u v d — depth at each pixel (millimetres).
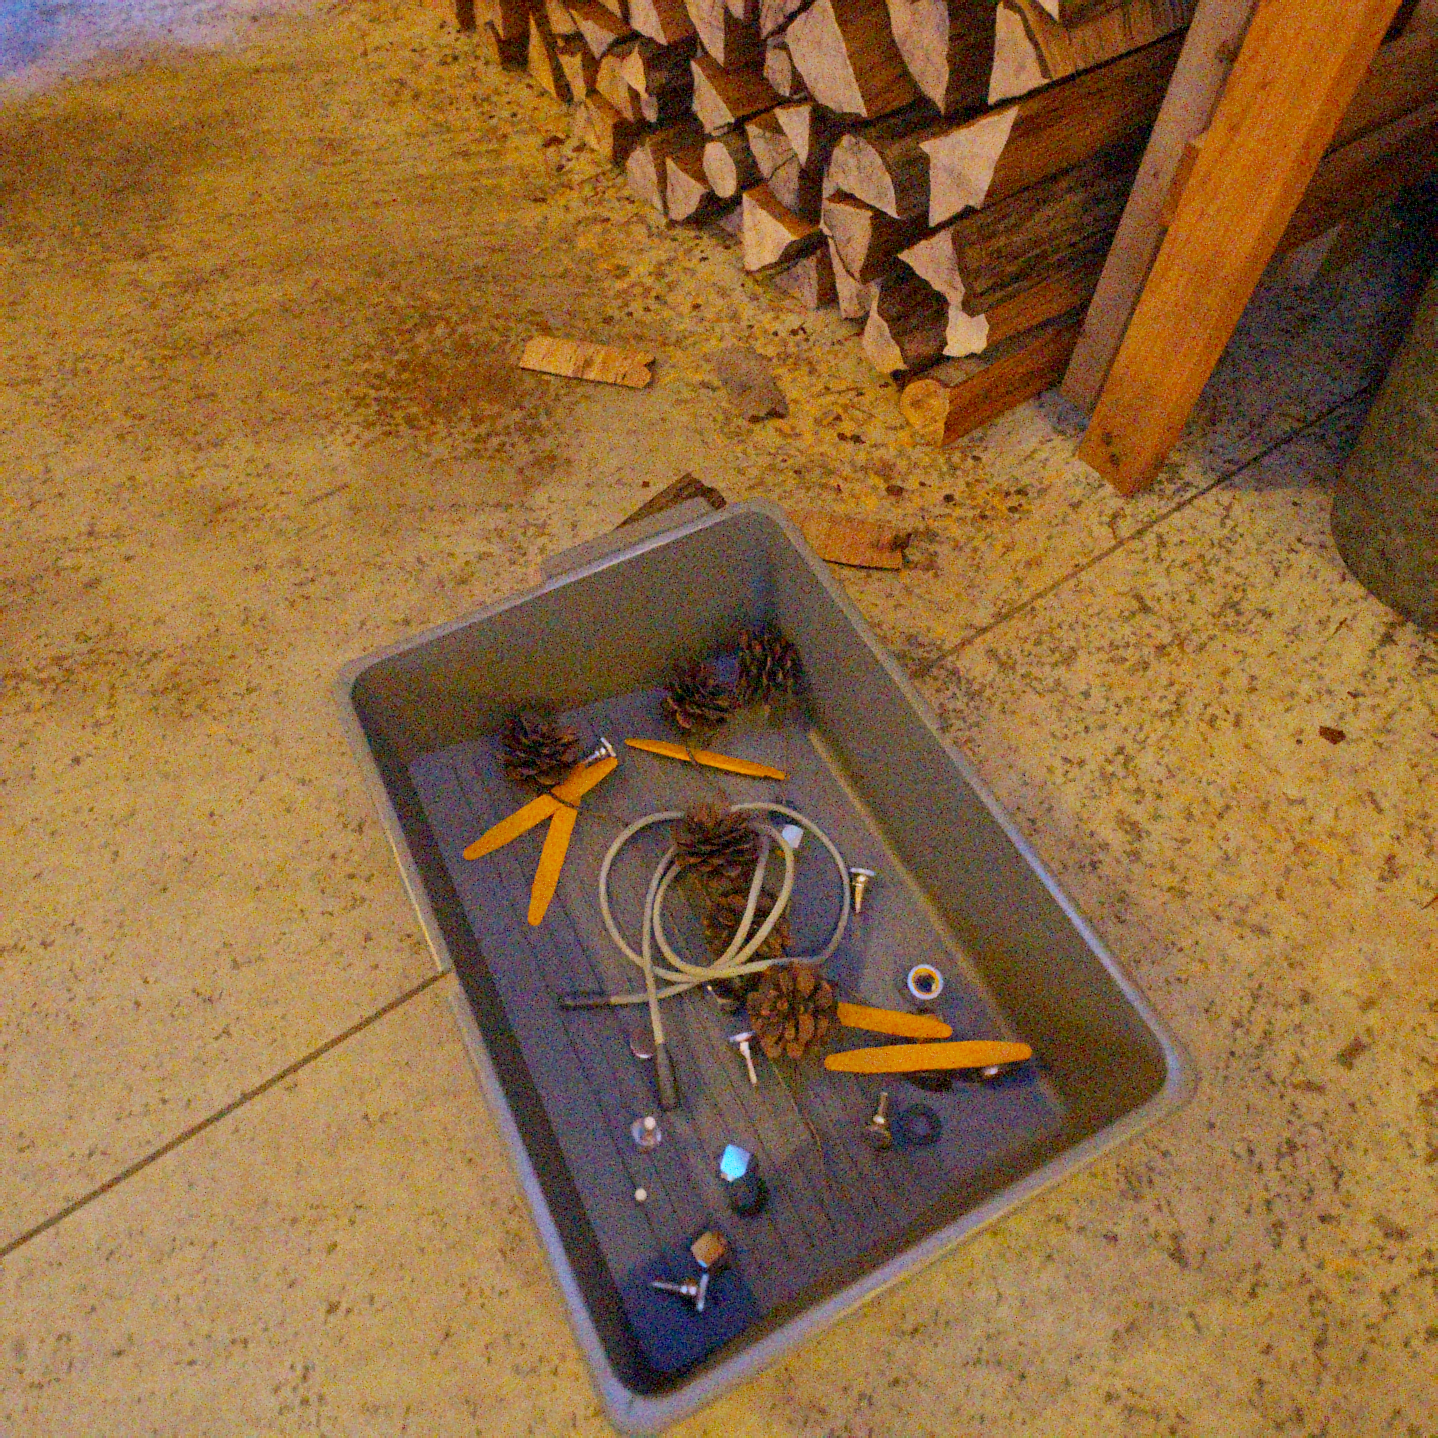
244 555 869
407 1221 597
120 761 764
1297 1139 613
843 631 645
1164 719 769
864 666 637
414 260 1081
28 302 1054
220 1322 571
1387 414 752
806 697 755
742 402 947
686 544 677
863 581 843
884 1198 588
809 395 962
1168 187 757
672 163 1045
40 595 849
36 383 988
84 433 950
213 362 1000
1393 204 1105
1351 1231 586
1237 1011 653
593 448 930
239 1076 642
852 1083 626
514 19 1208
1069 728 766
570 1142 578
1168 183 756
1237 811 728
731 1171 572
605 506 892
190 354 1007
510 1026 608
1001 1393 548
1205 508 880
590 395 967
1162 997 659
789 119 867
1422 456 717
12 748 771
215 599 844
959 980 663
